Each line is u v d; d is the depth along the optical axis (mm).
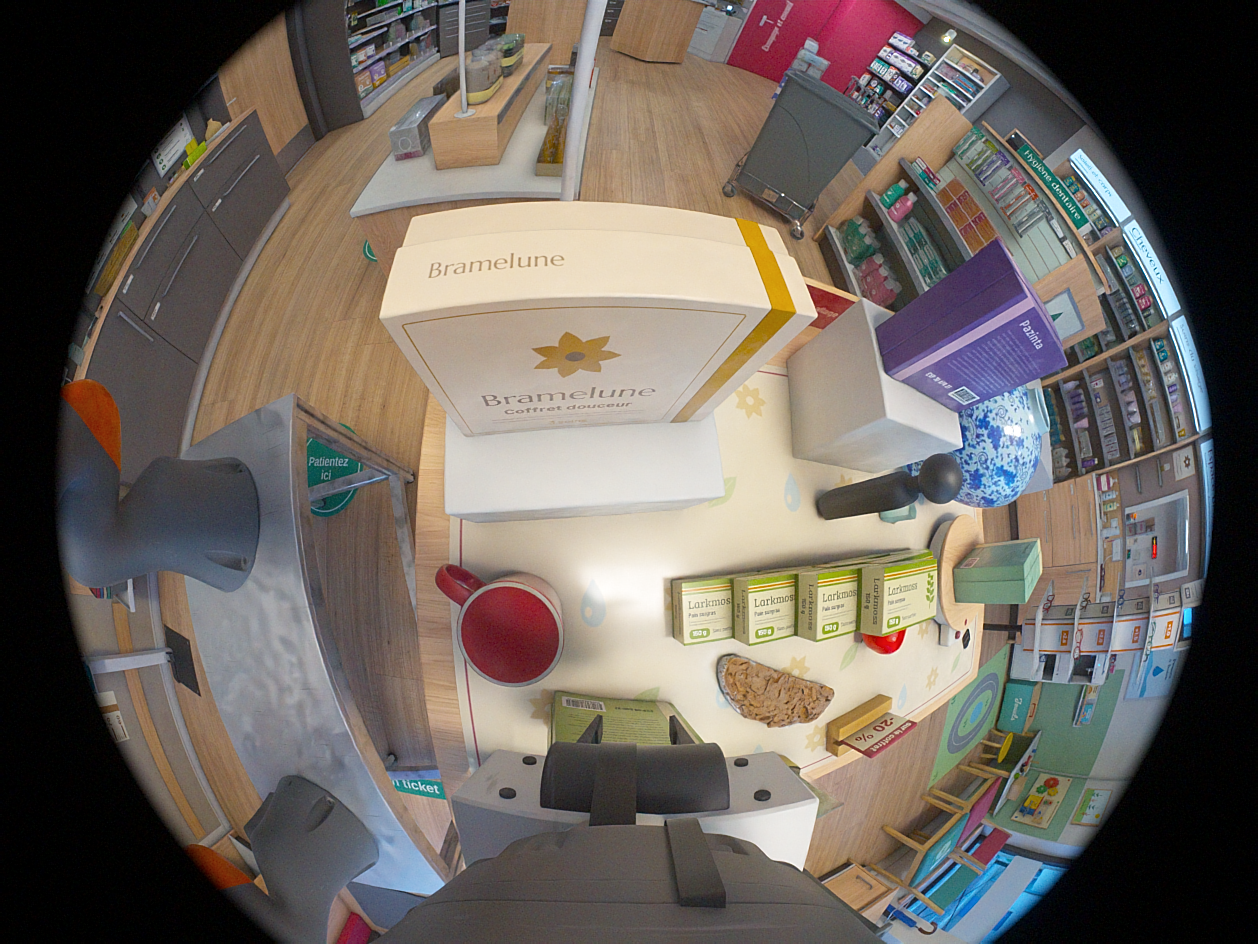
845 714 374
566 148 239
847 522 425
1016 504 1684
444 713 288
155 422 469
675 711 314
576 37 1454
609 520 363
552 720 275
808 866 990
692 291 130
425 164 694
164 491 169
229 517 301
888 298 1337
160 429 508
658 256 131
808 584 294
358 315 1075
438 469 335
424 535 321
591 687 327
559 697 301
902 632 343
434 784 831
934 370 247
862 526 431
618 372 188
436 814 796
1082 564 982
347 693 389
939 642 436
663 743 240
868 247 1352
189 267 443
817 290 393
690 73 2164
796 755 352
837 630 277
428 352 134
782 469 416
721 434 407
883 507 308
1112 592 736
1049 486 583
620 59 2010
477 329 128
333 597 894
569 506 260
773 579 311
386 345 1085
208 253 538
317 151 1148
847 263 1487
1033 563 287
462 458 248
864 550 425
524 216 124
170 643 508
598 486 266
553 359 164
